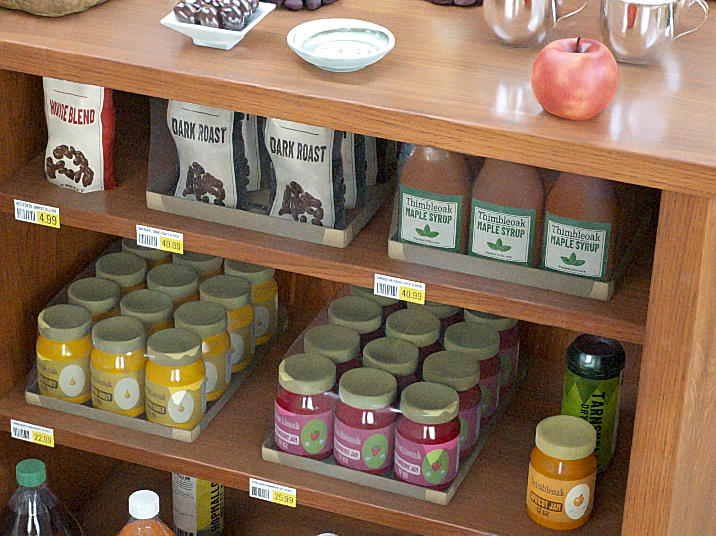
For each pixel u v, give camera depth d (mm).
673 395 1622
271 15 1776
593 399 2060
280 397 2090
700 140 1550
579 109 1558
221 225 2044
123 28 1735
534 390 2272
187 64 1662
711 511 2106
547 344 2331
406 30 1752
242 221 2033
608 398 2063
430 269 1969
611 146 1534
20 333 2237
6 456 2265
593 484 2012
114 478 2566
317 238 2007
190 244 2035
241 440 2157
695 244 1551
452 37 1740
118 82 1677
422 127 1587
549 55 1562
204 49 1695
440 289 1945
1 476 2263
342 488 2079
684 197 1535
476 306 1939
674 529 1791
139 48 1692
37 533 2036
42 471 2033
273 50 1698
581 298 1923
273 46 1706
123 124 2273
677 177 1523
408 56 1695
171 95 1663
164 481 2564
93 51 1683
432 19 1779
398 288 1963
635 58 1683
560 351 2328
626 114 1593
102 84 1684
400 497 2067
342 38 1701
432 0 1812
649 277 1968
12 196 2094
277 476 2096
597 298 1919
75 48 1688
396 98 1609
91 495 2525
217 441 2154
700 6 1833
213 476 2117
